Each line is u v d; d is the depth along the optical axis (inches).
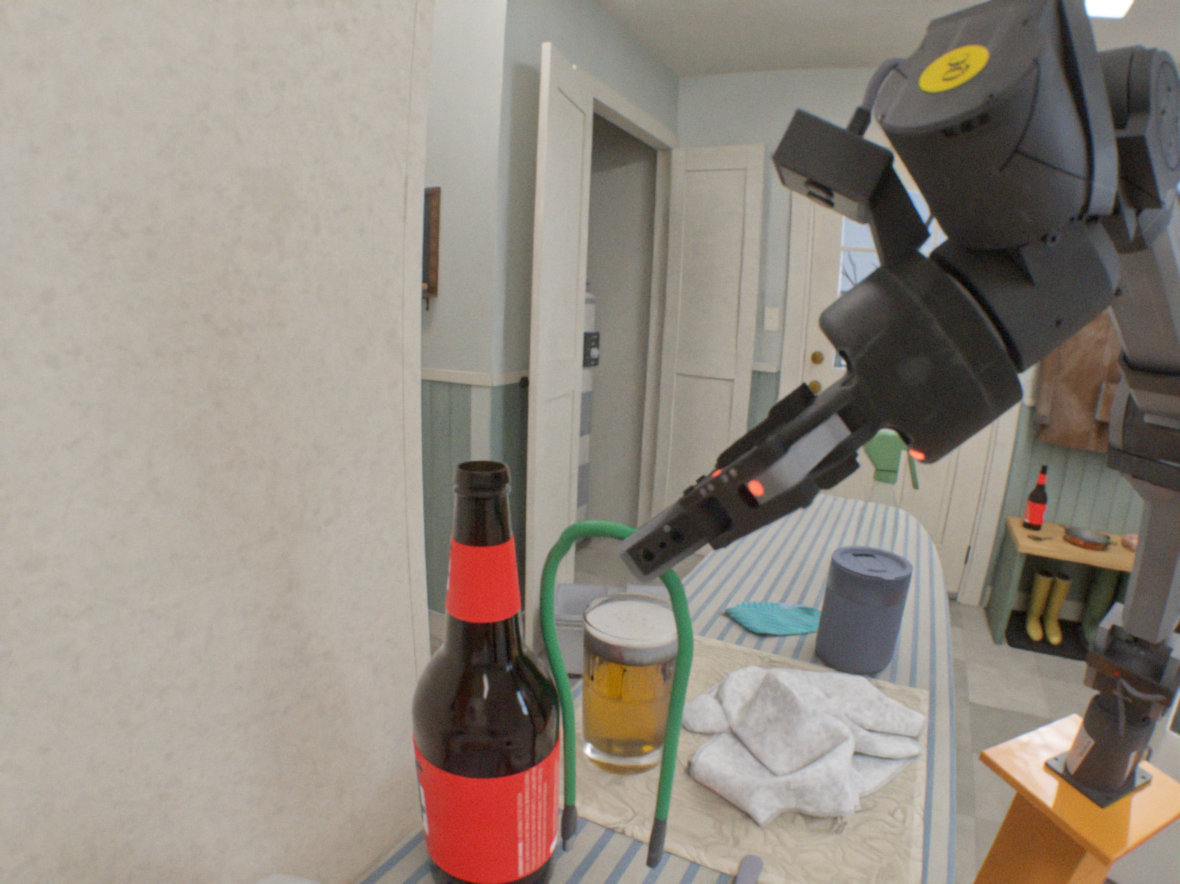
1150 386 11.87
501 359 77.03
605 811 16.93
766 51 93.65
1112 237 7.72
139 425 10.69
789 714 18.66
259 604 13.84
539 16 70.27
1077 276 6.79
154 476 11.12
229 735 13.30
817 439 8.02
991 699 74.39
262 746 14.22
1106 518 89.00
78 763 9.92
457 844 12.58
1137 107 6.41
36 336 8.65
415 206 16.26
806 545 39.04
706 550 124.16
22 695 8.93
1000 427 95.60
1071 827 17.04
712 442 119.60
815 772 16.42
